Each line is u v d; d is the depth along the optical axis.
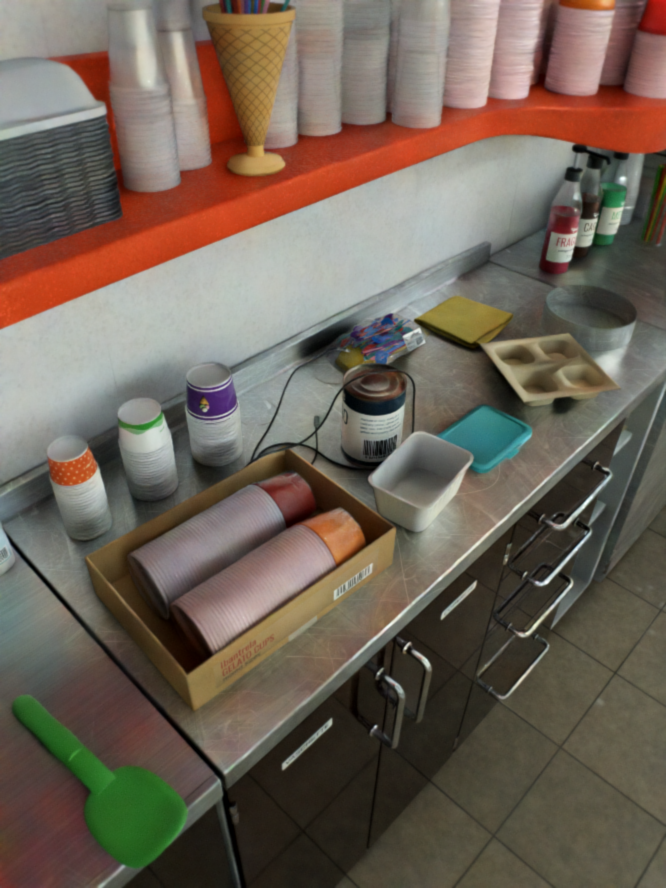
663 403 1.625
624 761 1.738
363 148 0.976
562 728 1.808
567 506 1.326
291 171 0.896
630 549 2.295
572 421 1.264
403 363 1.399
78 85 0.681
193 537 0.900
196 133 0.955
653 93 1.260
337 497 1.027
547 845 1.582
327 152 0.959
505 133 1.189
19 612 0.920
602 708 1.852
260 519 0.942
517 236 1.868
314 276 1.345
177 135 0.935
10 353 0.955
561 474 1.186
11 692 0.830
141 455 1.030
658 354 1.446
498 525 1.064
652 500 2.037
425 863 1.550
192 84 0.915
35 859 0.687
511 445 1.193
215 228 0.813
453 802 1.659
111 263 0.727
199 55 0.902
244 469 1.038
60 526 1.042
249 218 0.847
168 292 1.107
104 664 0.864
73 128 0.688
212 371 1.101
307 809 1.032
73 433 1.097
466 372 1.379
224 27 0.765
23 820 0.716
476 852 1.569
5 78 0.636
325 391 1.320
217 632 0.804
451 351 1.437
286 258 1.266
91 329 1.034
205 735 0.796
